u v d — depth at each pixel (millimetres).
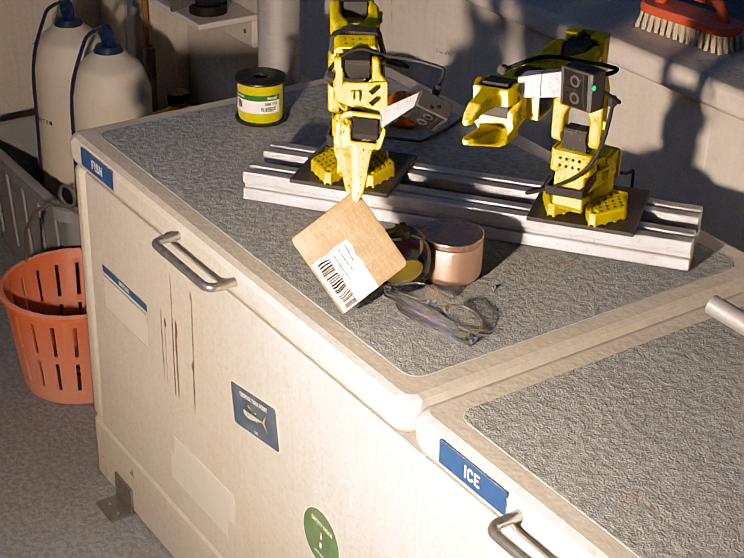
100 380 2315
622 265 1798
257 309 1748
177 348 2001
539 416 1494
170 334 2009
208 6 2961
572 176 1747
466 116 1426
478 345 1618
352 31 1697
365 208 1640
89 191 2132
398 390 1535
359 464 1637
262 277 1750
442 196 1873
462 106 2266
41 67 2910
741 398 1534
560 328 1657
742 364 1596
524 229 1839
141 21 3204
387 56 1677
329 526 1740
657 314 1700
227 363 1872
